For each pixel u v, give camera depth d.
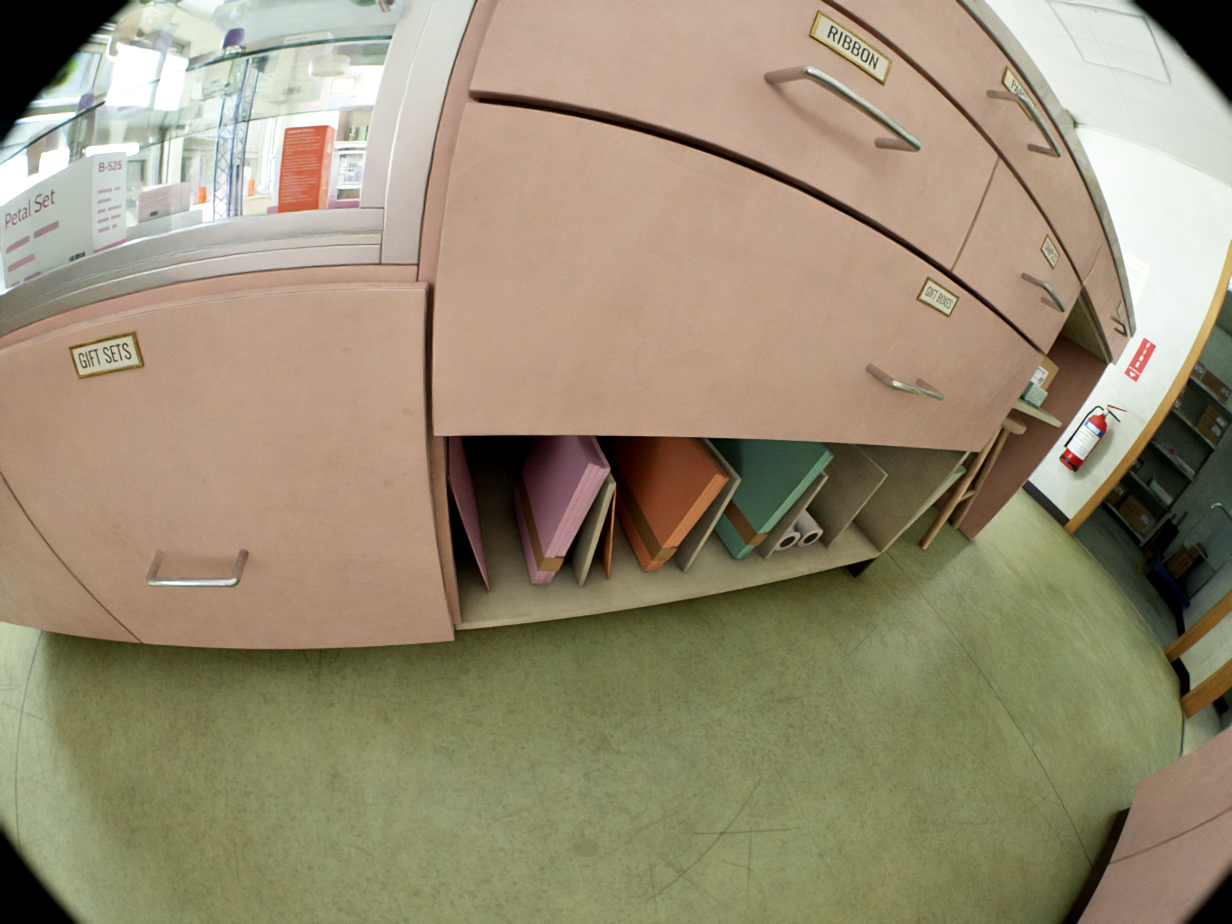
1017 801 0.407
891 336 0.314
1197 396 1.455
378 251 0.174
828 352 0.307
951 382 0.395
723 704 0.546
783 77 0.128
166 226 0.258
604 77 0.127
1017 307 0.335
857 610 0.759
